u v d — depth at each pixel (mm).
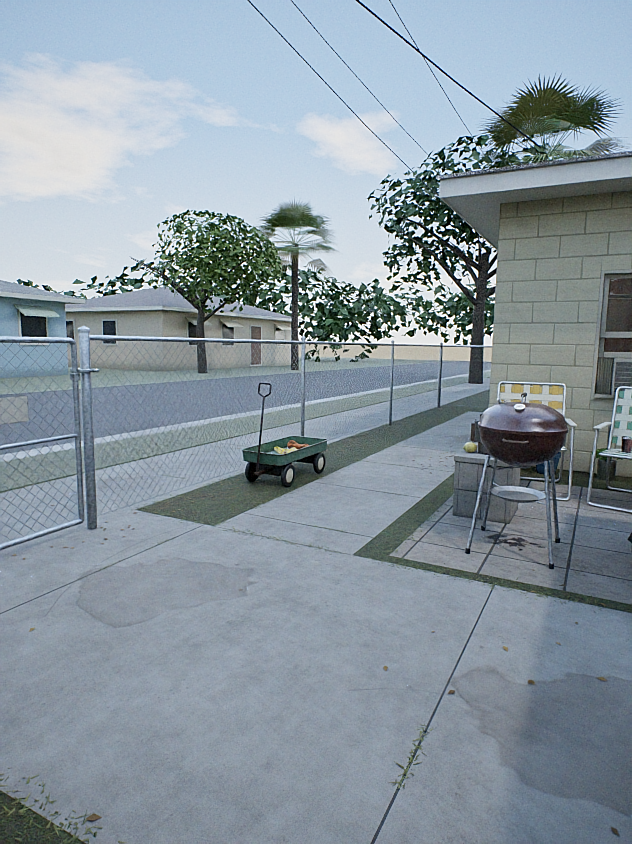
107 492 4189
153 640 2121
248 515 3684
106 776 1454
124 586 2584
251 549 3076
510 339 5319
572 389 5118
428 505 3988
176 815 1338
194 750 1552
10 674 1890
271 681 1875
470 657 2040
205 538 3237
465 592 2581
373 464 5332
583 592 2604
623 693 1842
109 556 2942
